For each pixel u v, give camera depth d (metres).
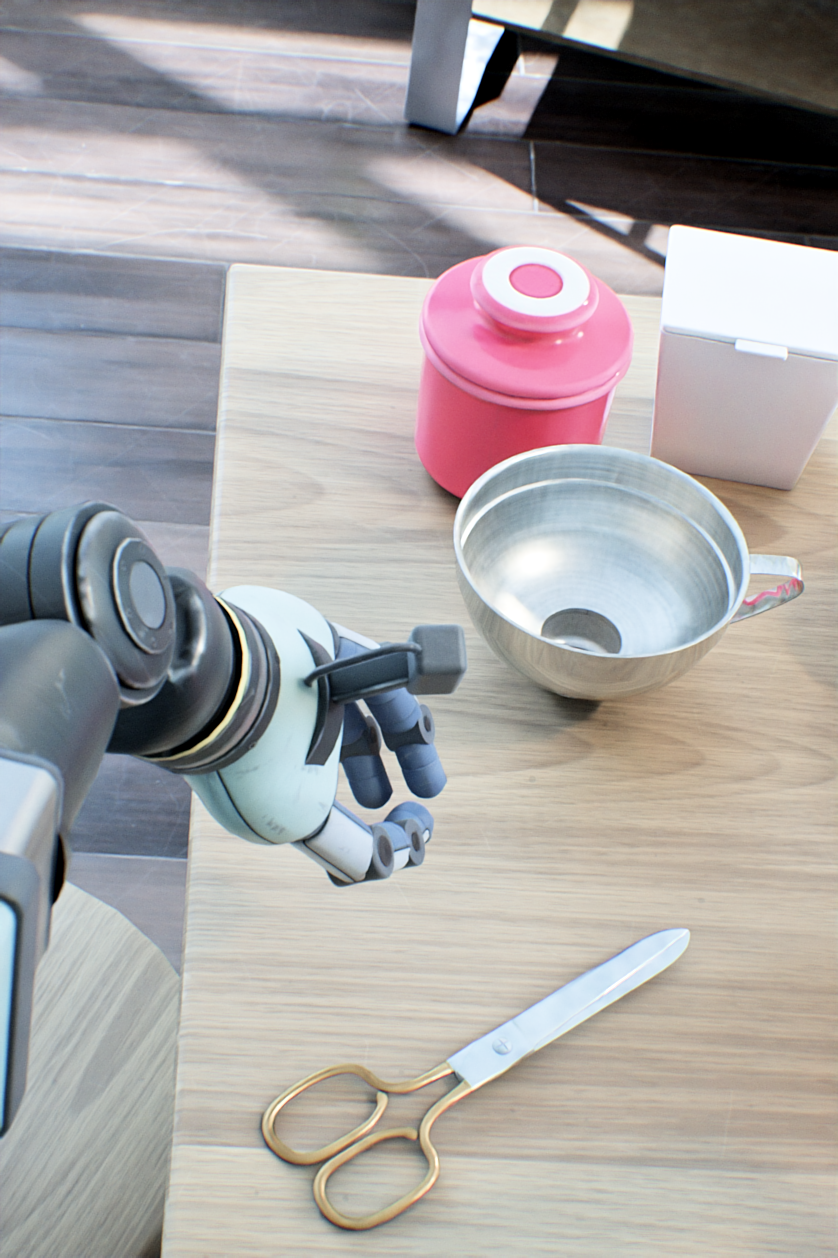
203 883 1.018
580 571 1.128
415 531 1.173
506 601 1.109
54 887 0.659
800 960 1.026
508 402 1.122
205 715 0.772
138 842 1.981
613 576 1.127
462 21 2.570
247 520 1.165
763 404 1.175
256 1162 0.932
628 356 1.143
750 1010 1.006
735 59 2.556
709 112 2.770
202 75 2.707
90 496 2.242
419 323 1.153
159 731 0.765
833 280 1.180
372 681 0.830
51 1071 1.299
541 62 2.799
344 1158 0.933
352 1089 0.958
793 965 1.024
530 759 1.084
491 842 1.050
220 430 1.207
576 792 1.074
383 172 2.625
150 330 2.408
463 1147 0.946
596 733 1.099
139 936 1.363
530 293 1.127
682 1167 0.952
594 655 1.019
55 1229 1.235
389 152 2.650
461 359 1.124
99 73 2.688
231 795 0.822
